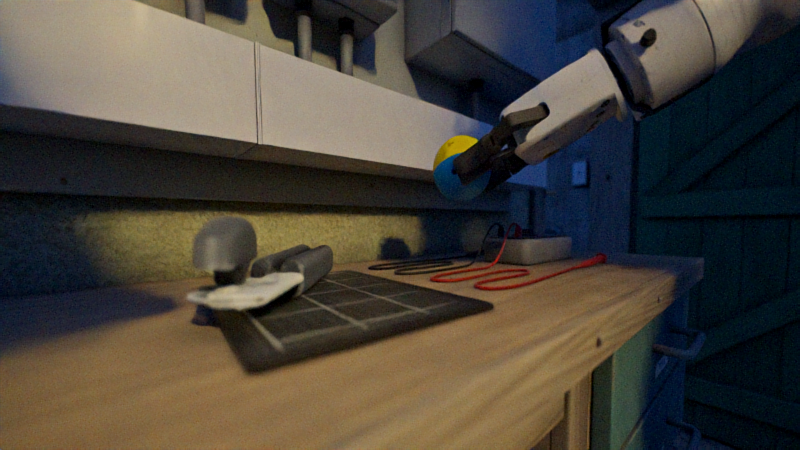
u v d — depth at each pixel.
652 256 0.615
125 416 0.109
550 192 2.069
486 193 0.794
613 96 0.294
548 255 0.528
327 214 0.532
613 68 0.316
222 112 0.321
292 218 0.496
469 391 0.126
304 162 0.451
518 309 0.241
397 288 0.301
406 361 0.151
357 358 0.155
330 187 0.512
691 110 1.475
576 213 2.017
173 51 0.293
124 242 0.368
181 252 0.402
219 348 0.169
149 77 0.283
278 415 0.109
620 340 0.257
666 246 1.567
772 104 1.274
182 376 0.137
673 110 1.524
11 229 0.313
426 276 0.398
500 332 0.190
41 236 0.326
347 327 0.187
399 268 0.473
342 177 0.526
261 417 0.107
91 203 0.349
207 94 0.312
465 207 0.741
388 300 0.254
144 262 0.380
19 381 0.134
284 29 0.455
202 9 0.359
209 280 0.381
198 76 0.307
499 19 0.581
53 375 0.139
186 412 0.111
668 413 0.476
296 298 0.263
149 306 0.259
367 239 0.588
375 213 0.599
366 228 0.586
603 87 0.290
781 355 1.393
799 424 1.256
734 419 1.409
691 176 1.469
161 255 0.389
